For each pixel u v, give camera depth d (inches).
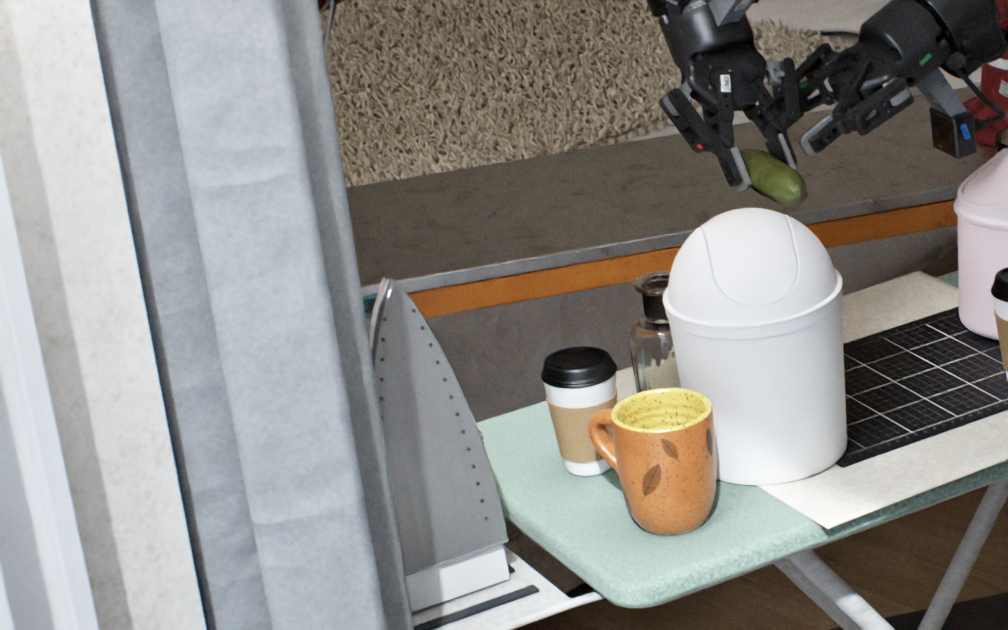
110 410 67.69
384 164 147.74
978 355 96.31
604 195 112.65
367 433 73.32
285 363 68.11
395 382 81.33
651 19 170.37
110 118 66.79
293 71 68.19
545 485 89.36
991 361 95.73
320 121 69.50
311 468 69.49
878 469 88.50
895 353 97.05
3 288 61.94
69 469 67.20
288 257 67.21
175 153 67.83
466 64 164.45
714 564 83.66
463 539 83.83
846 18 162.20
